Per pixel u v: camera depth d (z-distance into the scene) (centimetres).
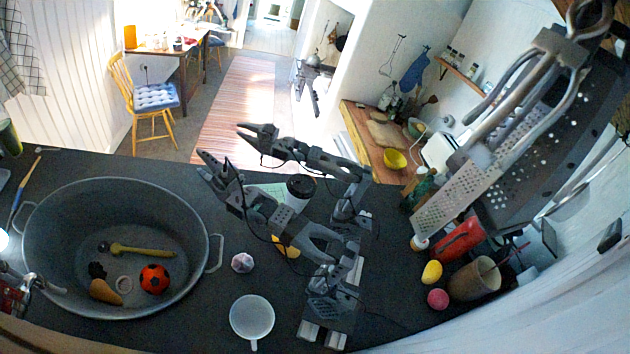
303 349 43.9
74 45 84.4
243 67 339.9
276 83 329.9
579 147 11.5
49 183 45.0
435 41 121.1
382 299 58.7
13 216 31.8
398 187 97.6
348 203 55.1
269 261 58.5
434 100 133.6
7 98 41.1
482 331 19.1
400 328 52.9
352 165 52.7
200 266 51.6
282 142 49.4
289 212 37.2
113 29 120.7
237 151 207.0
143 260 59.6
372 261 67.5
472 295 55.2
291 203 67.2
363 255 63.1
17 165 41.0
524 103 12.8
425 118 145.5
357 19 118.4
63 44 74.6
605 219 39.2
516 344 9.1
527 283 48.4
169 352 33.8
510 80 83.9
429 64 132.7
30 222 33.7
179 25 203.7
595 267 12.5
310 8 269.0
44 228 38.4
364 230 62.8
